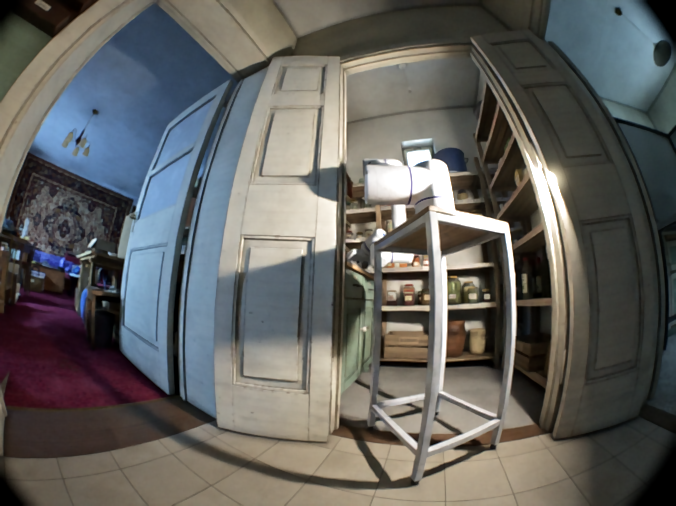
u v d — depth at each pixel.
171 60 1.722
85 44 0.224
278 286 0.799
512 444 0.424
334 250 0.832
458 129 2.190
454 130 2.208
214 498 0.284
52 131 1.803
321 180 0.899
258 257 0.822
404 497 0.337
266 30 1.123
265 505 0.305
